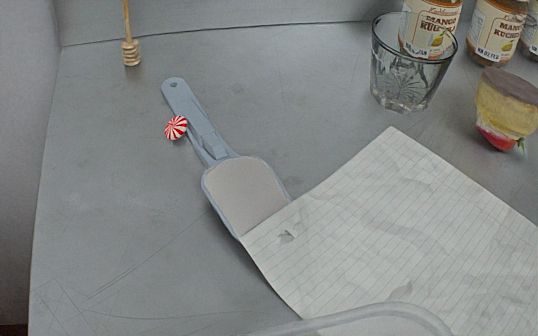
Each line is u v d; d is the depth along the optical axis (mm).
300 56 563
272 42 580
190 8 566
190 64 544
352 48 580
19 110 637
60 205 405
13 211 782
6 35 549
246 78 530
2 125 648
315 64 553
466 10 636
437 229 403
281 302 356
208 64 545
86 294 350
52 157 442
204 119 465
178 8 563
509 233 401
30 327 326
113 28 563
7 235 825
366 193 428
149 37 580
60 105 492
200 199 417
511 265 378
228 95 510
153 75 529
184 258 377
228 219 381
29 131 668
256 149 459
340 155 459
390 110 506
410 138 477
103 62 544
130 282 360
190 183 429
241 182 405
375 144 469
